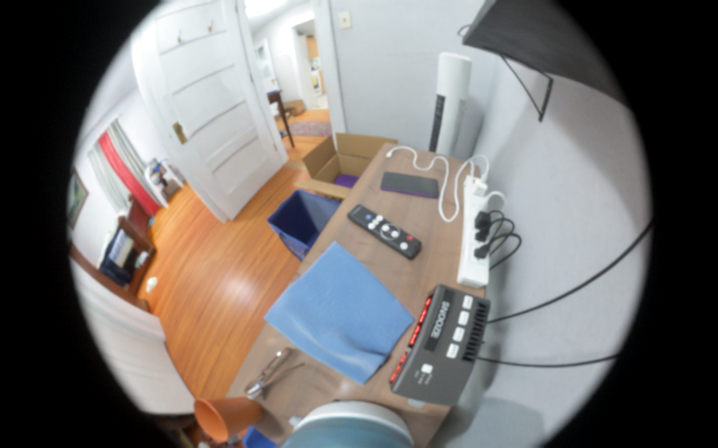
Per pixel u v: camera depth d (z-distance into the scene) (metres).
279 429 0.098
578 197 0.093
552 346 0.064
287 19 1.454
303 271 0.301
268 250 1.047
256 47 1.944
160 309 0.642
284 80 2.695
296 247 0.717
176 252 1.061
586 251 0.067
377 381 0.173
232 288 0.866
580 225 0.086
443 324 0.173
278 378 0.172
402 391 0.126
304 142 2.043
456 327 0.169
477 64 0.426
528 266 0.192
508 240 0.293
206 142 0.822
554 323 0.082
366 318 0.240
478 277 0.229
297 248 0.720
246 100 0.983
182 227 1.285
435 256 0.299
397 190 0.408
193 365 0.443
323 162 1.050
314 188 0.819
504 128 0.376
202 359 0.502
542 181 0.190
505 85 0.322
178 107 0.490
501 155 0.403
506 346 0.153
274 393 0.151
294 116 3.049
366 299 0.260
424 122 0.803
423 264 0.292
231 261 0.999
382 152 0.541
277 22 1.503
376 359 0.170
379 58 0.610
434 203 0.382
